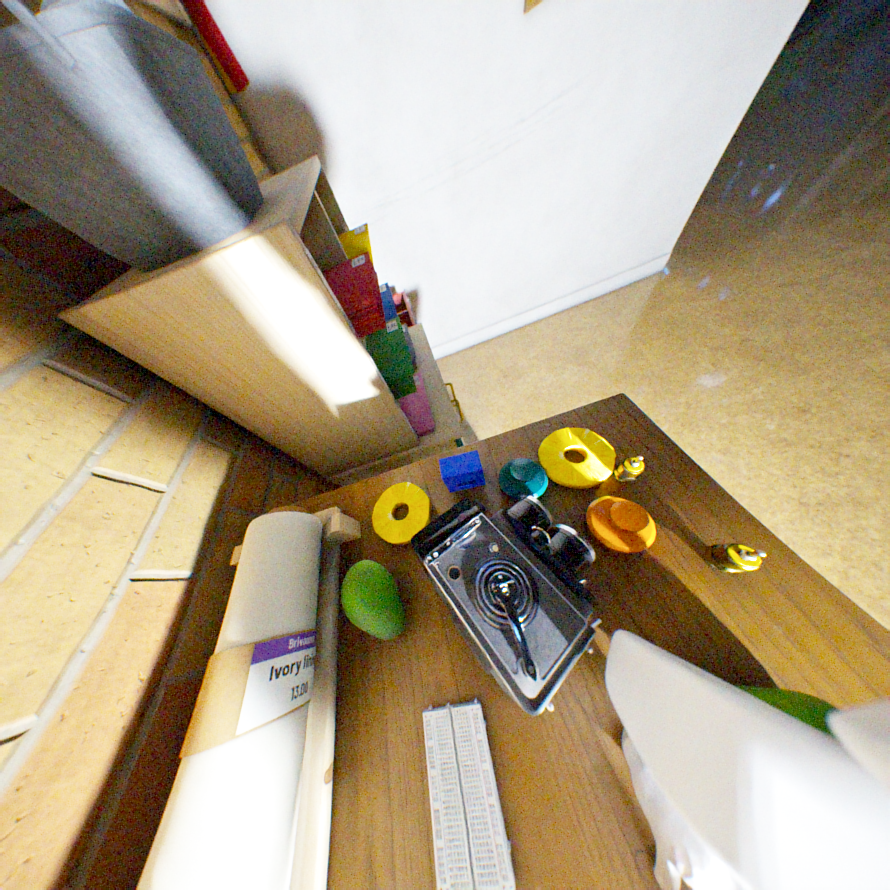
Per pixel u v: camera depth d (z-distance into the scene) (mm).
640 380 1353
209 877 150
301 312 302
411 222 1259
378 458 598
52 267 294
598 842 174
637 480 277
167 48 239
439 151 1098
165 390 349
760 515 932
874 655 186
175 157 229
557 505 286
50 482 237
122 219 247
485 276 1538
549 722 203
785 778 87
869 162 1725
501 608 173
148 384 333
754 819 88
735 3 1040
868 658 186
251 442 458
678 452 281
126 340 292
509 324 1832
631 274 1730
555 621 170
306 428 464
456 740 206
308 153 1032
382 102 979
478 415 1532
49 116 204
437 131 1056
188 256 280
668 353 1395
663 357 1390
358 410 455
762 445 1046
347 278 417
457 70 965
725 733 94
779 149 2083
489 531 213
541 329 1790
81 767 214
